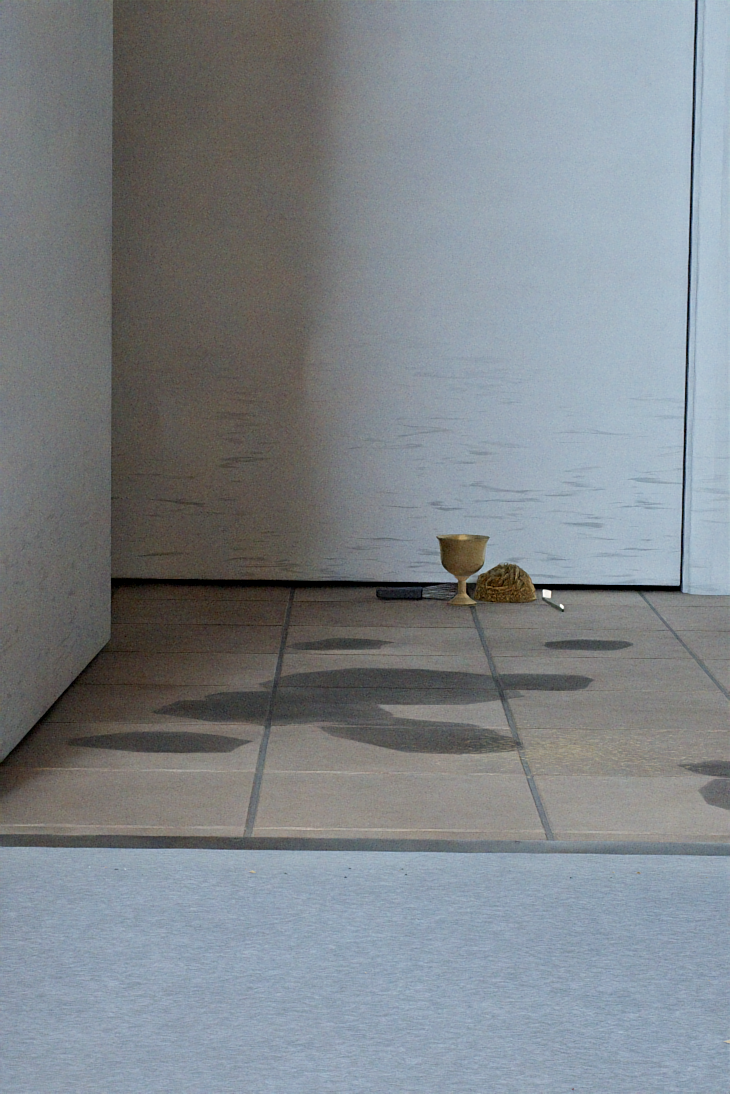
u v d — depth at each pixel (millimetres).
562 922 1565
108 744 2112
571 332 3095
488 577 3027
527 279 3089
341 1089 1245
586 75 3064
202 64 3061
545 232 3083
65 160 2264
